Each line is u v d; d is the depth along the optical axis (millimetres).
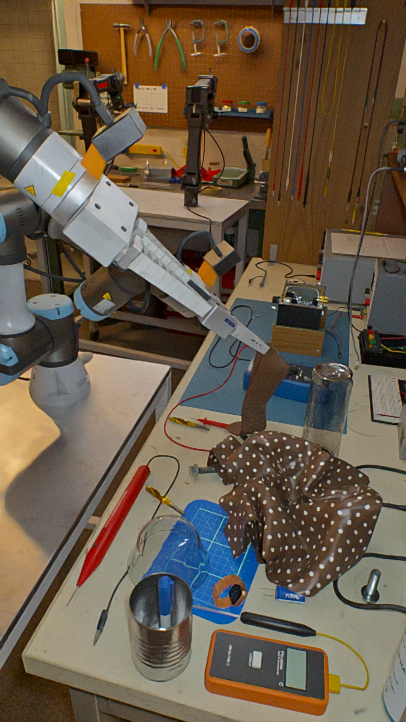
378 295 1267
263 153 2874
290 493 790
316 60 1481
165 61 2754
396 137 1521
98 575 657
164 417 962
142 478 790
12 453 903
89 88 429
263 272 1693
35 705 1247
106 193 500
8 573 689
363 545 654
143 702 546
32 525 762
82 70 2677
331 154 1564
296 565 666
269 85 2684
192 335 3028
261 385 877
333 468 740
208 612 614
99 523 733
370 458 878
